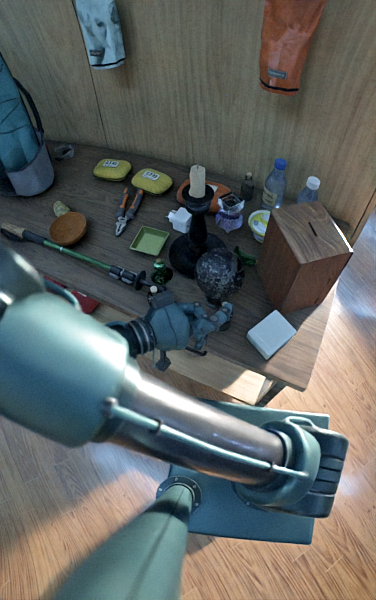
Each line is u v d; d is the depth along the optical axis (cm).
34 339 17.9
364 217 87.2
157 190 97.1
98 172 102.9
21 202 104.2
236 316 79.3
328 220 63.6
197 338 55.2
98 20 60.3
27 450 131.2
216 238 89.8
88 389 19.3
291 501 31.4
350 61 53.5
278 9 46.7
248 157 92.6
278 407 138.3
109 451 131.9
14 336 17.2
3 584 103.8
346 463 122.2
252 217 86.0
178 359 129.0
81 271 87.7
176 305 53.5
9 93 73.3
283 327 74.3
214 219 94.5
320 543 105.9
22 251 92.8
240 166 97.2
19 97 77.1
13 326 17.3
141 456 130.7
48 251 92.0
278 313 76.1
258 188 100.7
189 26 61.6
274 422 37.0
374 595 98.2
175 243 89.6
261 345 72.6
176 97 83.6
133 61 76.4
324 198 90.8
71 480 124.9
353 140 68.5
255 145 87.3
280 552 105.6
